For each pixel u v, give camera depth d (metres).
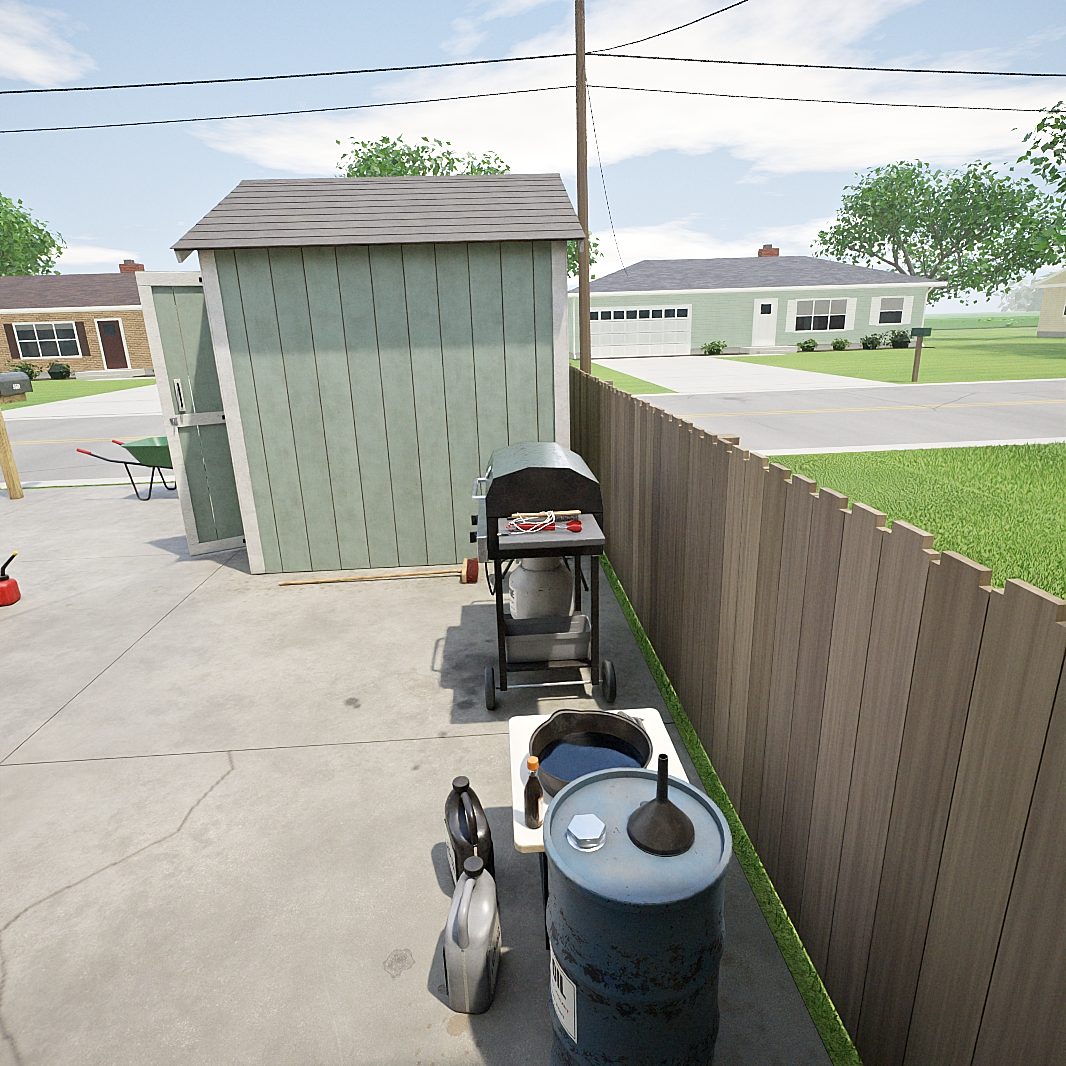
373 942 1.794
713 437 2.239
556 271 4.104
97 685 3.173
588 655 2.907
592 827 1.262
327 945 1.790
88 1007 1.644
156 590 4.341
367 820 2.242
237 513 5.022
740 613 2.052
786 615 1.718
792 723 1.713
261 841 2.164
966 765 1.066
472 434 4.379
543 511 2.642
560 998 1.301
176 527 5.762
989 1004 1.039
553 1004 1.364
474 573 4.285
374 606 3.978
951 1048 1.137
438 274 4.078
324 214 4.325
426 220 4.215
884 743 1.296
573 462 2.817
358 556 4.577
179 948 1.795
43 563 4.941
